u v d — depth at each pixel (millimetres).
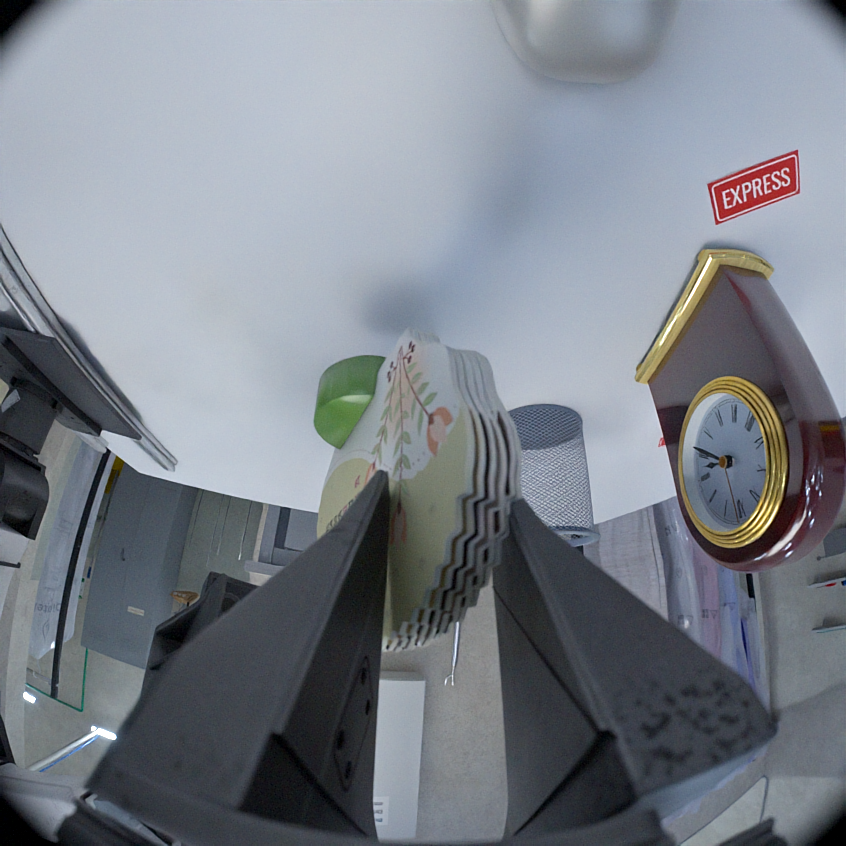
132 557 2027
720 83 64
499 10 56
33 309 153
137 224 129
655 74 70
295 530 850
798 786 735
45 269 140
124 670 1829
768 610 1666
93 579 1812
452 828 749
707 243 126
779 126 67
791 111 60
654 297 161
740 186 96
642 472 390
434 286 173
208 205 127
